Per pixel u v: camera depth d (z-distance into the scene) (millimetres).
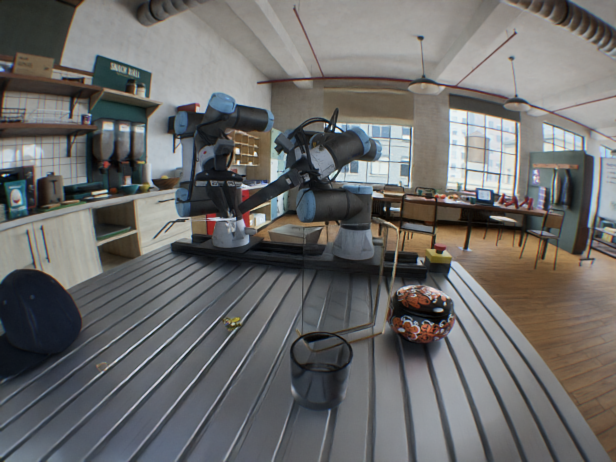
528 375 232
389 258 754
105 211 1526
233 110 499
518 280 2106
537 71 2406
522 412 174
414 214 2387
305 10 2364
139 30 1509
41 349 194
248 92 4126
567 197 2859
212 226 2544
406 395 268
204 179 464
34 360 175
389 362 326
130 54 1531
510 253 3032
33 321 194
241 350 349
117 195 1397
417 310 346
